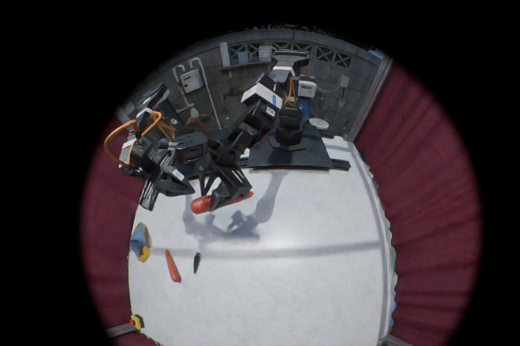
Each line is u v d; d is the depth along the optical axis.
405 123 0.222
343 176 0.550
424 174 0.236
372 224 0.487
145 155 0.104
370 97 0.296
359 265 0.436
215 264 0.421
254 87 0.117
